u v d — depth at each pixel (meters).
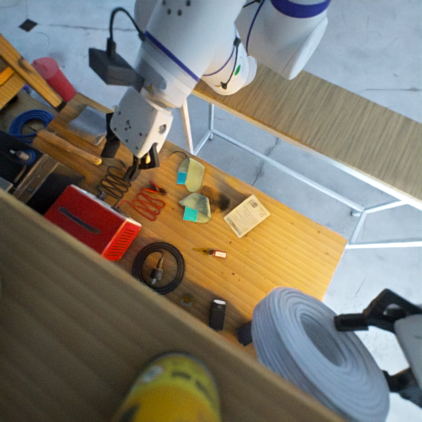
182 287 0.575
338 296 1.348
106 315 0.149
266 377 0.139
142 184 0.651
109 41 0.230
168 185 0.650
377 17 1.960
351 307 1.332
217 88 0.420
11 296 0.152
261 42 0.558
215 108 1.708
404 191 0.672
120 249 0.548
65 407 0.135
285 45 0.528
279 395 0.137
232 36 0.305
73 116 0.713
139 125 0.333
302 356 0.207
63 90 1.620
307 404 0.136
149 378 0.117
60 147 0.648
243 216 0.609
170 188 0.647
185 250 0.600
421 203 0.673
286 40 0.516
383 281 1.371
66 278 0.155
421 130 0.729
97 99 1.731
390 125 0.734
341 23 1.941
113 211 0.500
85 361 0.141
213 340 0.145
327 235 0.610
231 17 0.264
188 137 1.180
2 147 0.494
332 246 0.603
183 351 0.143
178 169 0.661
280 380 0.146
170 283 0.571
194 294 0.570
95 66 0.239
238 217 0.612
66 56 1.845
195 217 0.621
